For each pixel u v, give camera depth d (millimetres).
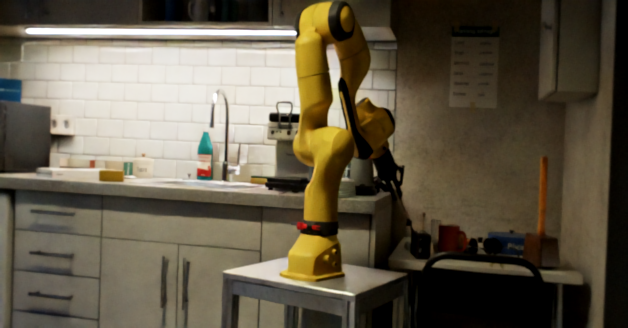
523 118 2750
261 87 3013
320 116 2009
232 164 3050
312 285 1823
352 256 2345
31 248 2652
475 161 2797
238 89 3038
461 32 2805
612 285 1879
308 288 1805
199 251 2482
